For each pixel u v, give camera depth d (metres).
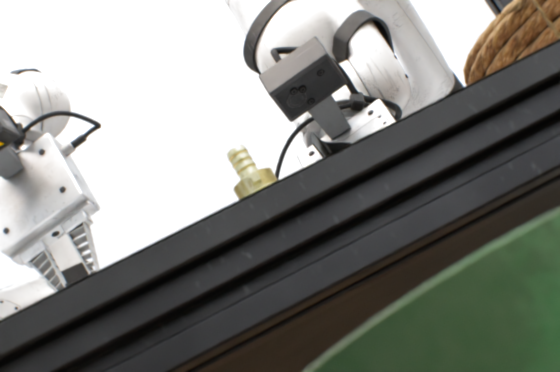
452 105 0.796
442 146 0.797
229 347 0.762
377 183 0.787
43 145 1.323
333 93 1.313
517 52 1.097
